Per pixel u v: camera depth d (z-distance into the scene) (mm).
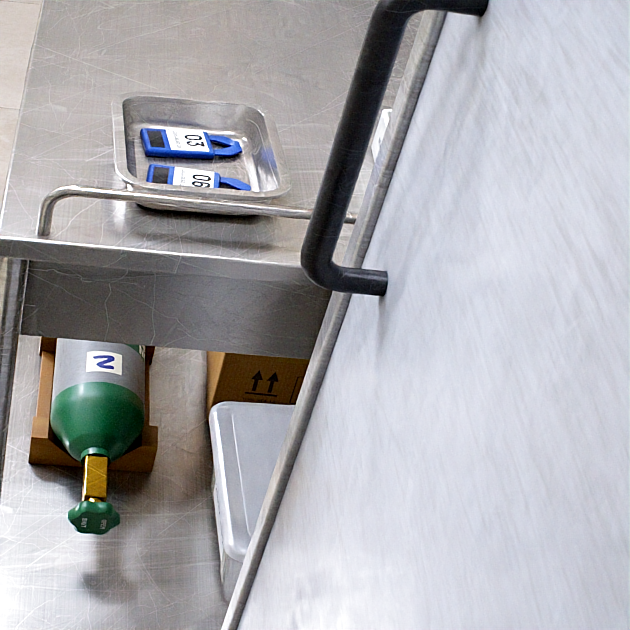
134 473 1611
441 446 697
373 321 866
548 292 580
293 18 1418
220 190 1030
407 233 813
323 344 967
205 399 1749
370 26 721
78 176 1074
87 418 1526
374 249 886
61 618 1404
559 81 595
